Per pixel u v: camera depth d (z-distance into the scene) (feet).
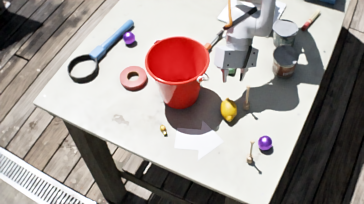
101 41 4.814
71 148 7.247
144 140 4.049
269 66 4.515
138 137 4.070
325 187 6.651
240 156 3.915
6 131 7.485
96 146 5.177
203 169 3.853
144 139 4.055
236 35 3.739
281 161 3.866
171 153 3.959
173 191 5.819
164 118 4.184
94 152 5.184
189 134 4.066
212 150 3.963
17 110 7.754
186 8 5.074
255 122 4.120
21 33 8.972
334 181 6.702
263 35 3.744
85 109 4.277
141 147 4.006
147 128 4.124
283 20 4.575
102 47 4.646
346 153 6.989
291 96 4.281
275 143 3.978
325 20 4.907
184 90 3.909
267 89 4.341
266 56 4.596
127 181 6.931
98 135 4.102
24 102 7.858
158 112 4.226
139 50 4.708
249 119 4.142
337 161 6.912
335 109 7.519
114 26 4.946
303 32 4.795
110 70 4.559
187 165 3.882
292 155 7.025
